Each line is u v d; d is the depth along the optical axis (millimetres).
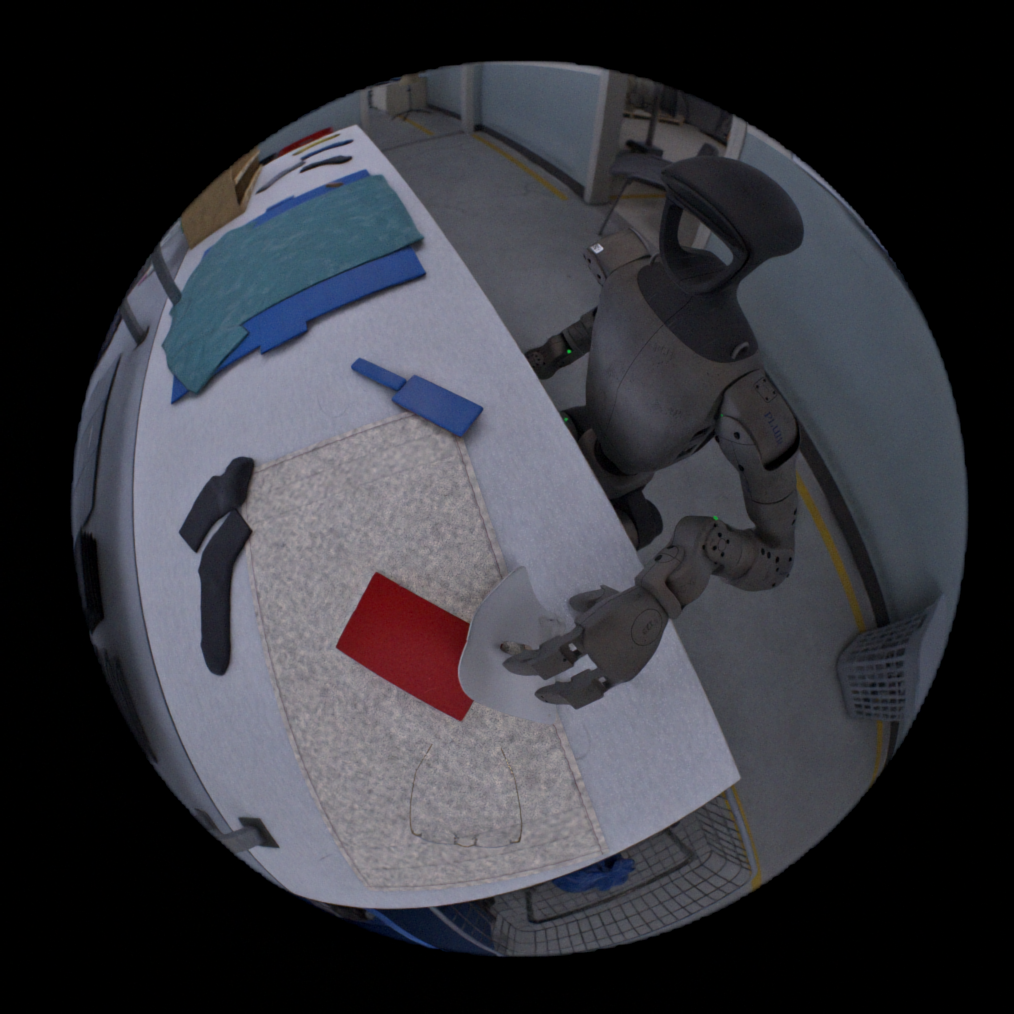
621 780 432
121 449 563
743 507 1517
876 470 1194
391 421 575
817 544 1473
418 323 643
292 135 1710
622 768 437
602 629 358
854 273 869
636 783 430
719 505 1516
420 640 457
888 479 1137
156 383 615
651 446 496
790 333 1376
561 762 437
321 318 650
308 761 420
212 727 420
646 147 2343
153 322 694
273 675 455
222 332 628
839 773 1112
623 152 2586
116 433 577
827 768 1135
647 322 391
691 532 400
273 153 1791
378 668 444
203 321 644
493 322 645
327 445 562
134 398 606
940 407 701
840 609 1380
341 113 1773
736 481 1552
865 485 1282
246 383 605
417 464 555
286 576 499
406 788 419
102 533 500
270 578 497
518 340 1739
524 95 1804
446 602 498
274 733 431
